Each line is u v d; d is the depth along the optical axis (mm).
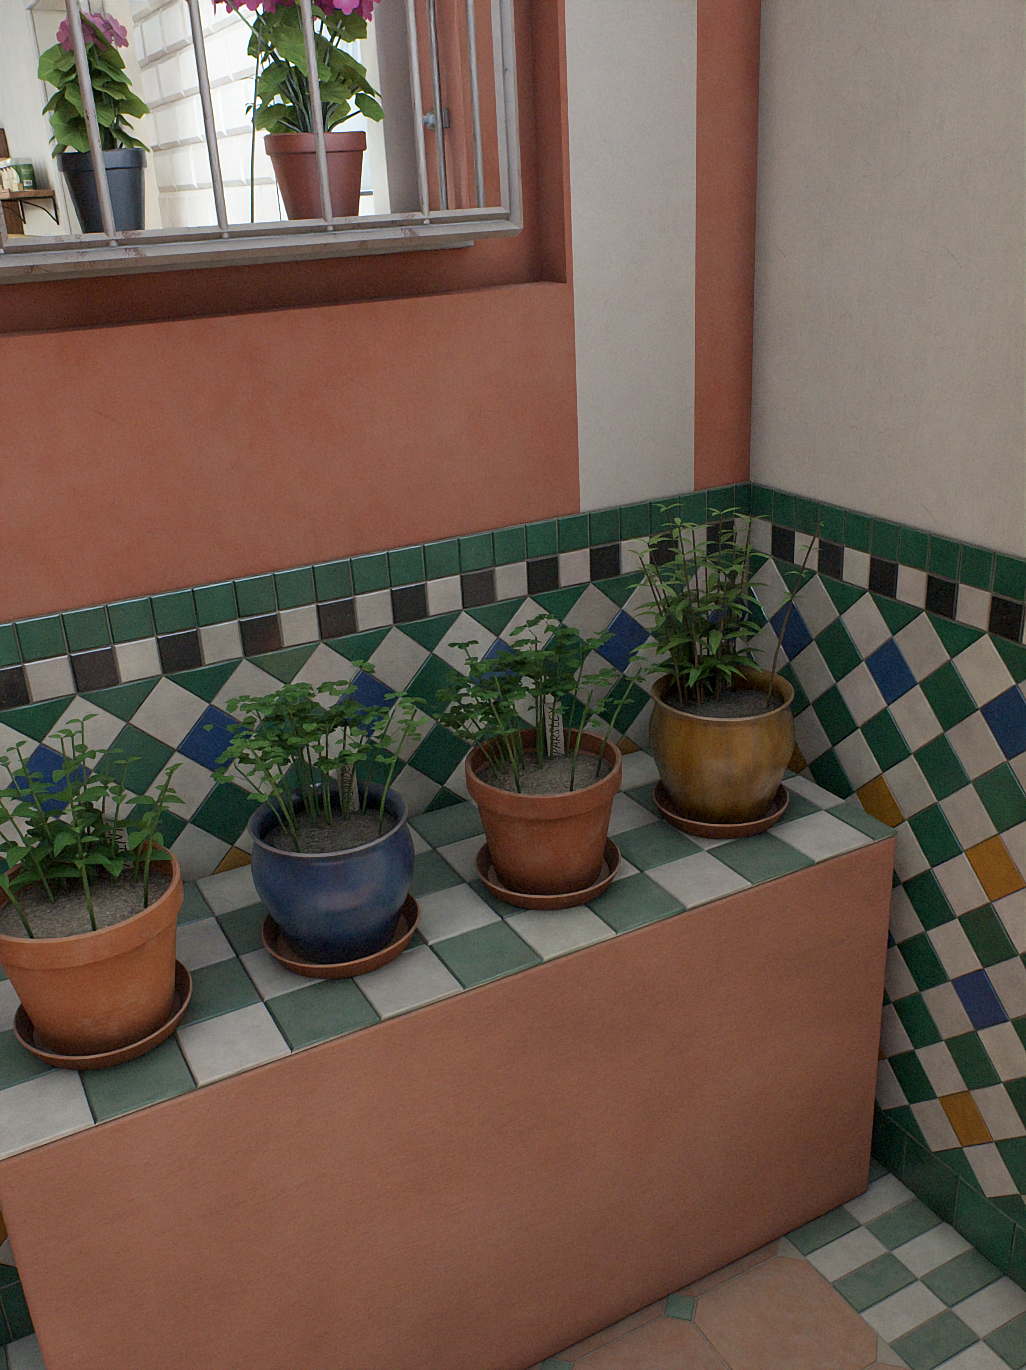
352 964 1333
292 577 1499
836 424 1608
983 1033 1613
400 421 1507
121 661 1432
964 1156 1702
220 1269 1291
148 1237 1234
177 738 1495
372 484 1517
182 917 1484
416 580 1582
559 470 1637
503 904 1475
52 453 1329
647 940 1435
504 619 1664
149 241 1226
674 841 1593
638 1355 1598
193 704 1491
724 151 1600
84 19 1283
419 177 1333
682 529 1760
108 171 1317
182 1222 1248
